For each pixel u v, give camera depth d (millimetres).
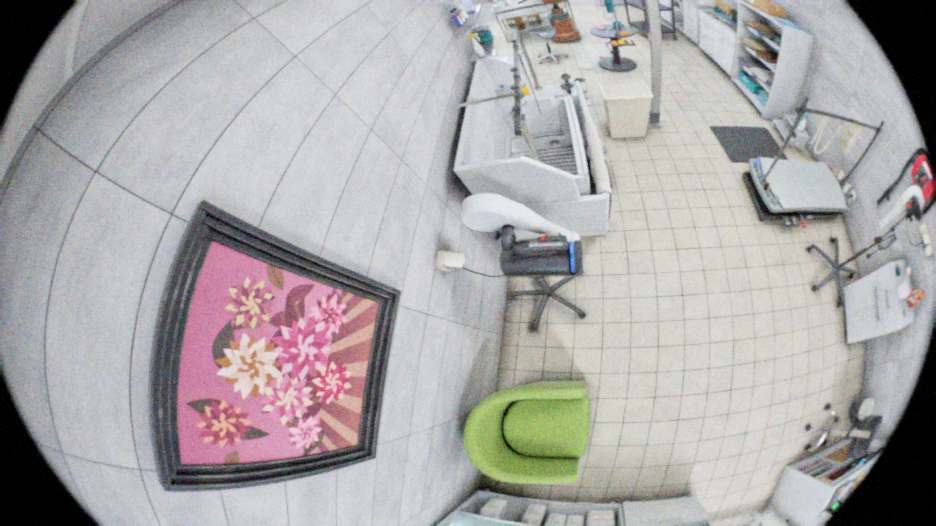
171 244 367
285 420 528
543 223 1148
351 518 582
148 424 229
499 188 1425
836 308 914
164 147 331
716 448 1066
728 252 1641
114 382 199
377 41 910
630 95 1915
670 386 1473
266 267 565
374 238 933
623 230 2100
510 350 2066
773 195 1357
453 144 1535
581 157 1364
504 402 1280
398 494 834
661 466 1198
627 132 2360
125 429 174
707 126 2084
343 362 746
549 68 3379
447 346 1343
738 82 1974
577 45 3449
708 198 1865
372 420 780
